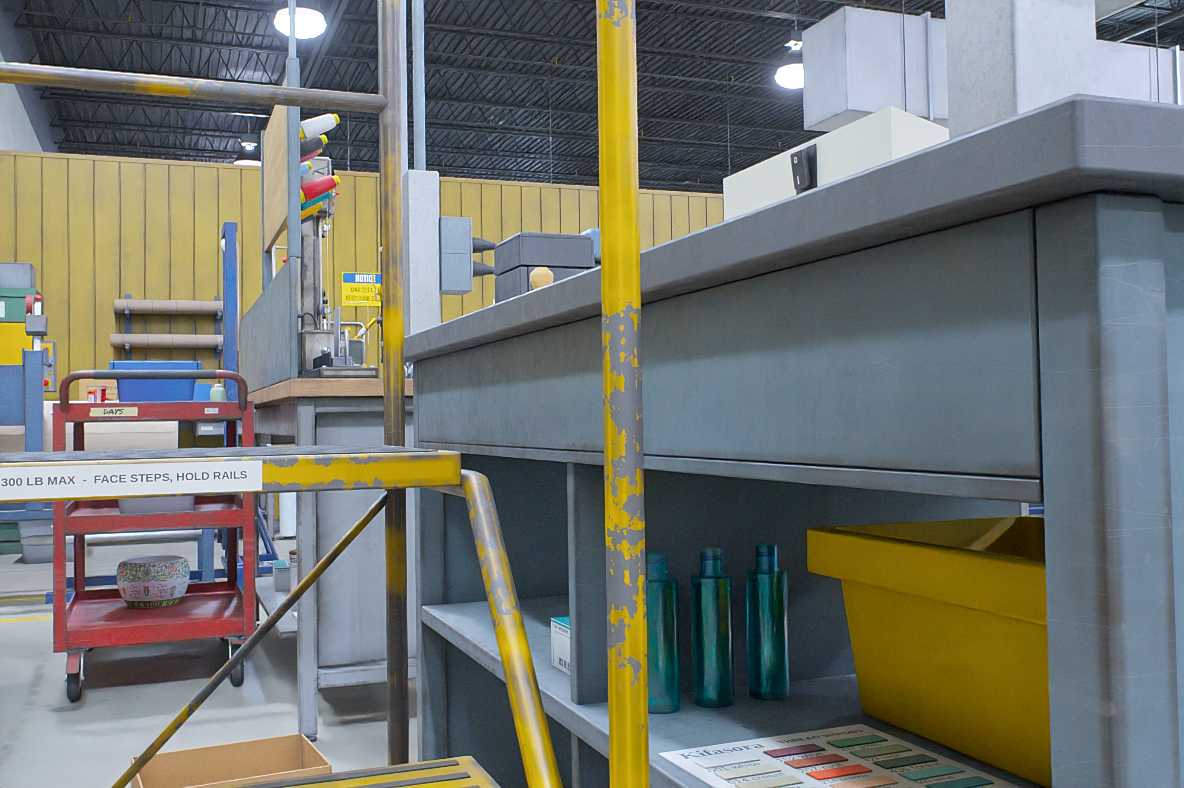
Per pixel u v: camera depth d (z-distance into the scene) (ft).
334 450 3.344
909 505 4.199
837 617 4.073
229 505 13.465
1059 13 1.693
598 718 3.542
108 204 25.879
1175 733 1.619
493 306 4.147
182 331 26.356
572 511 3.739
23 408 15.674
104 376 10.437
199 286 26.522
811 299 2.304
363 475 3.080
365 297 27.881
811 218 2.122
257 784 2.851
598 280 3.150
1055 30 1.689
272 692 10.817
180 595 12.823
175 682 11.305
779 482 4.007
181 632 10.876
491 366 4.521
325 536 9.325
